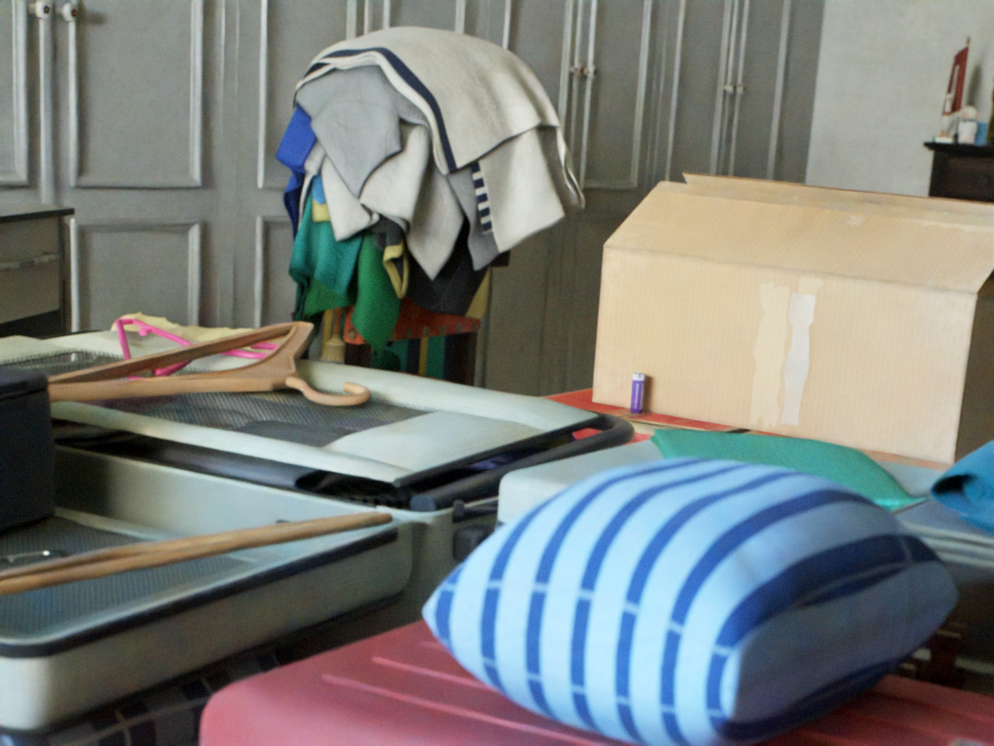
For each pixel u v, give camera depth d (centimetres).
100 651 128.2
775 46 636.0
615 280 240.6
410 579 162.4
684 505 108.3
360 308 374.5
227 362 202.9
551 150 397.7
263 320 434.2
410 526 158.0
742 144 630.2
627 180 567.8
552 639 107.7
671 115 582.7
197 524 170.1
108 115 378.6
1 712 124.8
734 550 105.9
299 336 210.0
